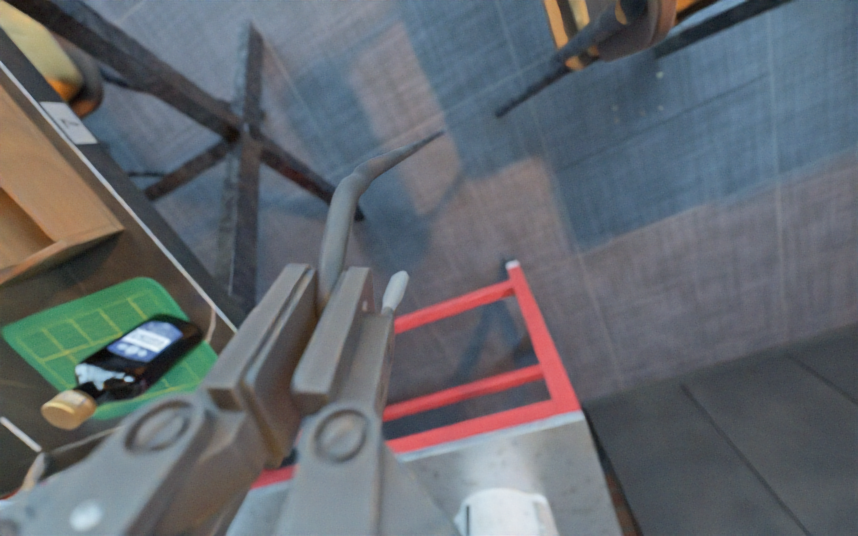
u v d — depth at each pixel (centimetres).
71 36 42.9
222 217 55.3
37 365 45.5
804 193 99.8
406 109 95.3
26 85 30.8
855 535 73.5
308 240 114.9
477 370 136.7
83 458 54.9
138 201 36.3
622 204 104.0
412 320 102.8
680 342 125.5
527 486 58.1
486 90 92.3
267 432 6.7
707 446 100.6
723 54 85.9
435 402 117.7
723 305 117.7
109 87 96.8
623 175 100.2
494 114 94.7
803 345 119.7
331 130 98.8
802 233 105.1
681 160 97.5
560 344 128.8
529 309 80.8
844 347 106.6
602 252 111.3
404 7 85.0
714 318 120.2
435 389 142.5
